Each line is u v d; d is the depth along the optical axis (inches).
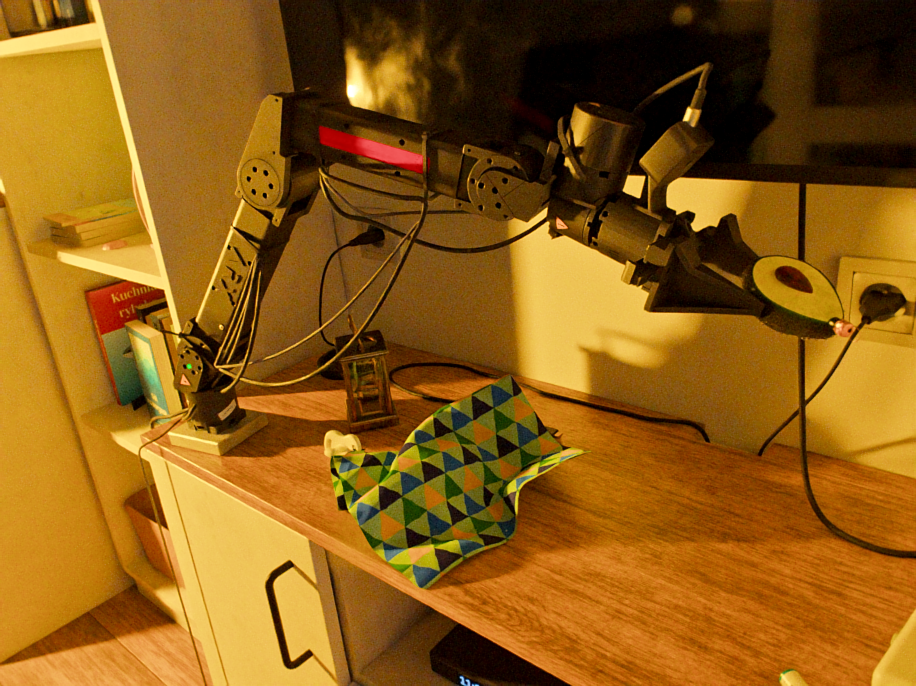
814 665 22.29
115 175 58.85
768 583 25.59
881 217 27.88
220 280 34.32
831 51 23.01
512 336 42.19
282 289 46.96
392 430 38.25
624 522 29.44
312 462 36.11
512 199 26.79
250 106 43.17
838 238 29.12
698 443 34.20
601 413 37.68
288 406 42.03
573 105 29.47
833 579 25.46
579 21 28.11
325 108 29.24
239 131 42.94
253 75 42.97
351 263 49.49
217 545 38.88
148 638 61.75
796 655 22.69
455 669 33.26
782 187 29.85
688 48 25.81
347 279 50.35
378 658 35.80
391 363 46.13
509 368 43.19
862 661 22.25
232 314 34.88
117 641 61.79
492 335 43.20
